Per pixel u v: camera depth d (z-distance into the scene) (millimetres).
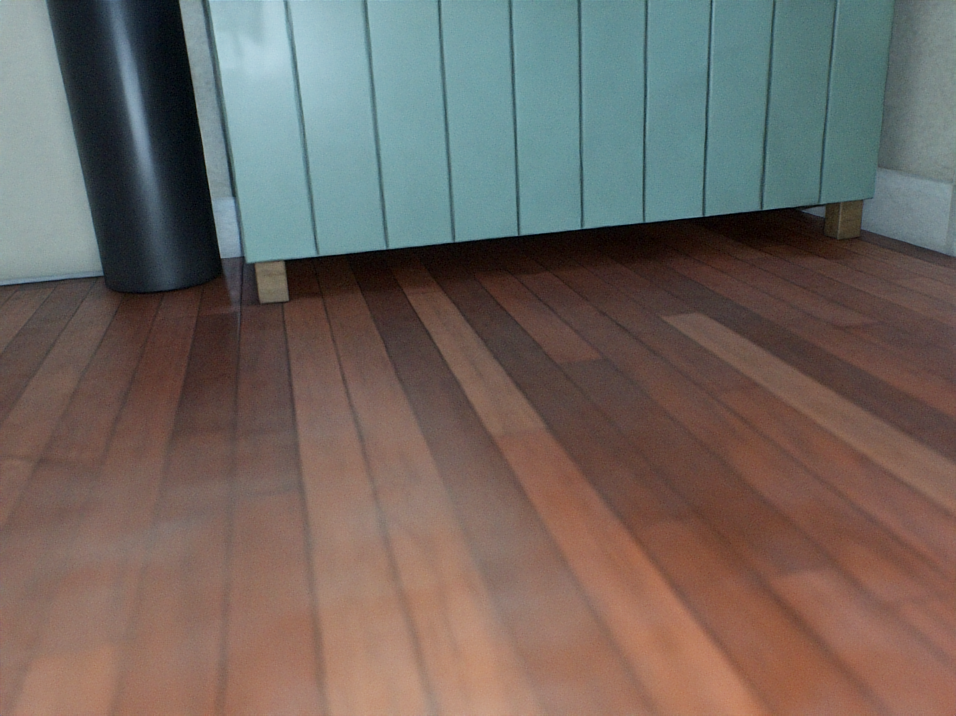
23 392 956
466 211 1239
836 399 829
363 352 1020
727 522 636
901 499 655
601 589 569
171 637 546
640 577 579
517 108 1210
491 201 1243
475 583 582
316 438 806
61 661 531
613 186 1277
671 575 579
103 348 1083
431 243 1243
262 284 1219
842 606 541
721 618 535
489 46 1176
